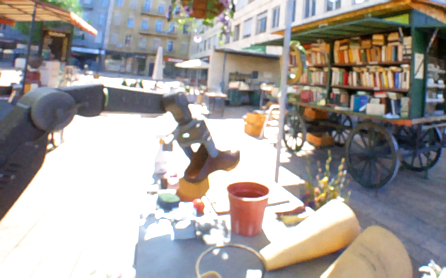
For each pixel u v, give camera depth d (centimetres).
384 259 49.2
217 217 83.9
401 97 298.3
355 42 367.3
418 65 281.9
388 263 48.7
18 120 31.8
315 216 70.1
